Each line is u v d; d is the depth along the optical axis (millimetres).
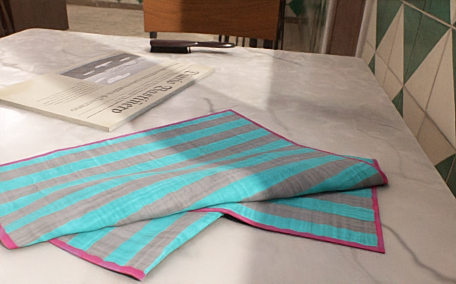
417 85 765
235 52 776
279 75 659
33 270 255
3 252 267
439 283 266
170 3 1135
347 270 272
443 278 271
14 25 3307
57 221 277
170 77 597
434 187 375
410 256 288
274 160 366
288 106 537
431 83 700
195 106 517
